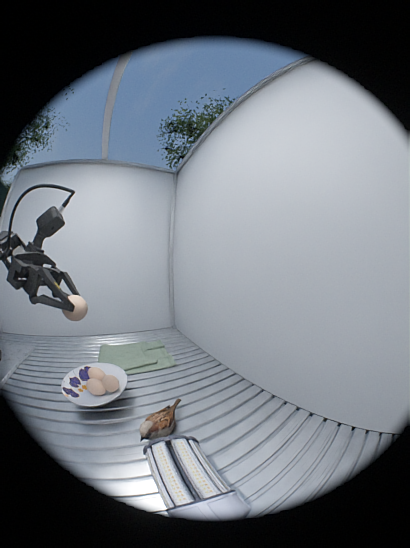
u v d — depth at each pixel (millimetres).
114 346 489
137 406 230
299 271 249
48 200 385
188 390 312
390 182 83
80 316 166
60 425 76
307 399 204
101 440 102
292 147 218
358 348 147
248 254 356
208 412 237
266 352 308
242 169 352
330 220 191
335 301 191
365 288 149
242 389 315
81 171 476
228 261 420
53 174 363
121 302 670
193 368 420
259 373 320
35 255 117
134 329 703
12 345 164
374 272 136
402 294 94
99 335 584
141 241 730
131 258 702
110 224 627
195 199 589
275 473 72
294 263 257
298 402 219
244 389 318
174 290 801
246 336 363
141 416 202
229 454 127
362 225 145
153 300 770
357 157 116
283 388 257
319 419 159
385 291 120
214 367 438
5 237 70
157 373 375
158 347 540
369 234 137
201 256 546
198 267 566
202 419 216
